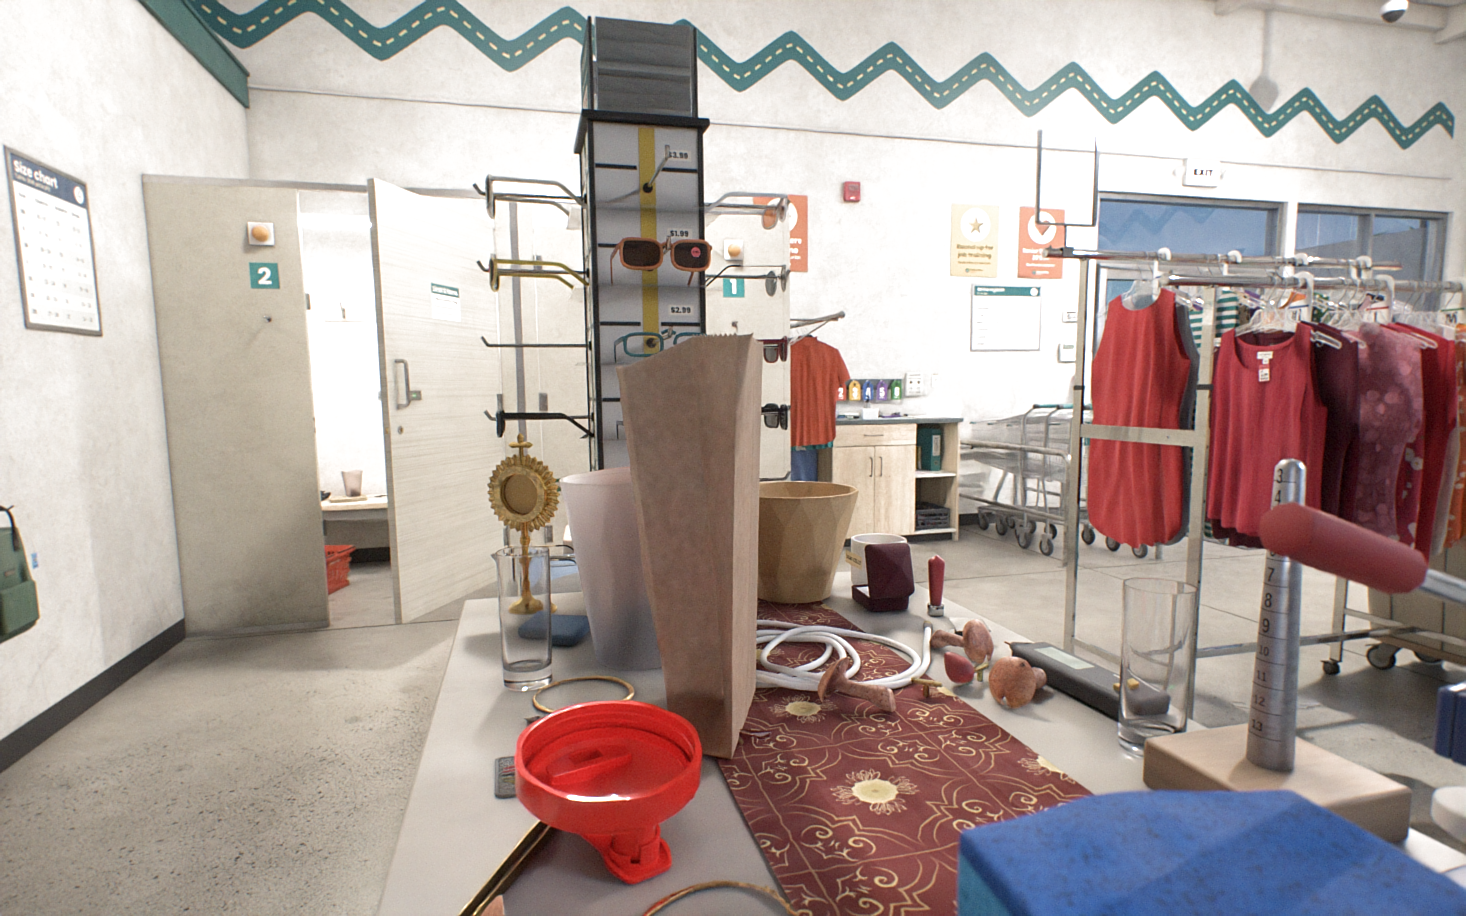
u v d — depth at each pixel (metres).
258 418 3.653
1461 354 2.161
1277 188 6.816
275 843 1.990
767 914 0.363
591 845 0.419
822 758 0.512
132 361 3.287
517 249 3.860
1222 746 0.461
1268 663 0.431
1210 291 2.086
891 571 0.816
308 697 2.942
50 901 1.772
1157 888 0.173
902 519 5.615
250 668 3.259
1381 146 7.054
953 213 6.062
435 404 3.385
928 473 5.710
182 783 2.303
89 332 2.953
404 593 3.200
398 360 3.114
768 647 0.714
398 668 3.239
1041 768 0.496
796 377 4.877
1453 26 6.917
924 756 0.513
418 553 3.286
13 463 2.498
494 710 0.597
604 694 0.626
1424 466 2.111
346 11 4.879
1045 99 6.158
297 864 1.901
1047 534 5.187
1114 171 6.387
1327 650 3.330
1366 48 6.892
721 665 0.537
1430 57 7.083
